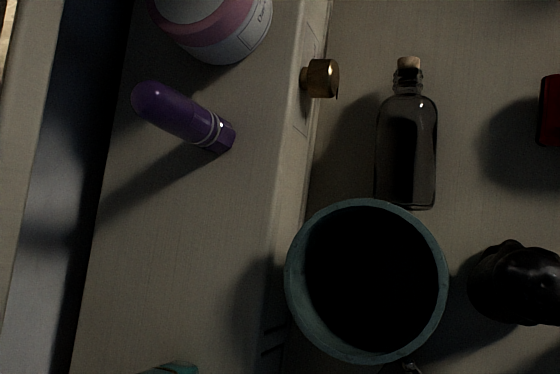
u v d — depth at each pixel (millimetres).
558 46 312
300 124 329
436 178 326
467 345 305
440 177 325
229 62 288
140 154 309
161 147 304
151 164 305
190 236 288
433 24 342
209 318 276
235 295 273
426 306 309
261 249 271
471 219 315
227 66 296
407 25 348
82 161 338
